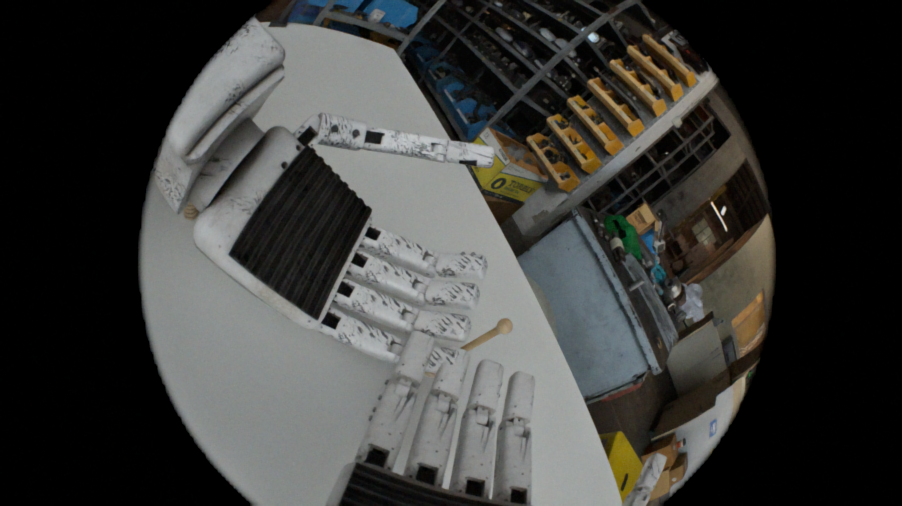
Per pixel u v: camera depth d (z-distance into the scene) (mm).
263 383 189
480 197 556
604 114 1860
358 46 649
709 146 3802
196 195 97
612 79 1649
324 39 565
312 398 209
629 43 3364
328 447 193
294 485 153
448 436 118
